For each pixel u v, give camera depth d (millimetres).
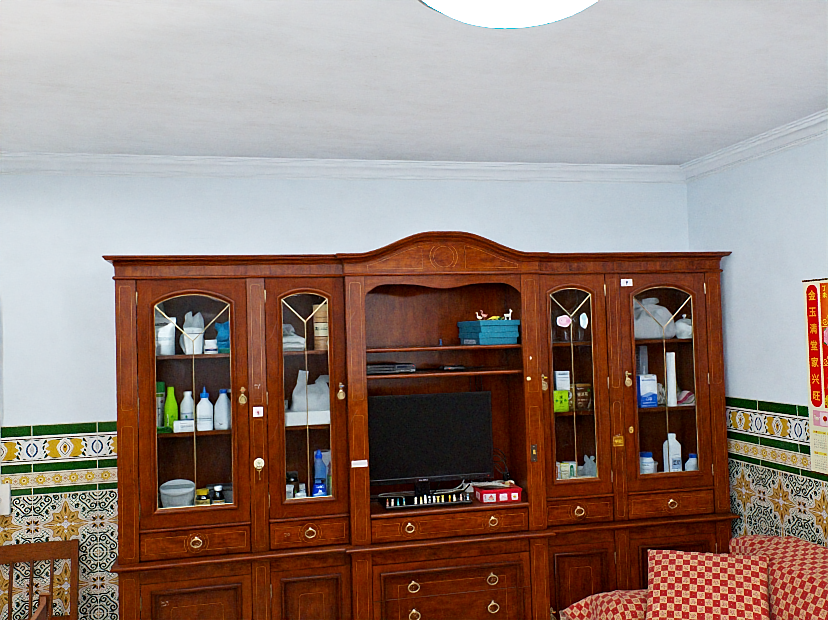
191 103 3055
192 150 3812
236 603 3604
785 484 3847
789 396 3817
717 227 4339
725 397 4286
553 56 2643
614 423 4027
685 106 3297
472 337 3999
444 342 4262
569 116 3392
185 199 4014
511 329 3944
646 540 4044
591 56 2655
